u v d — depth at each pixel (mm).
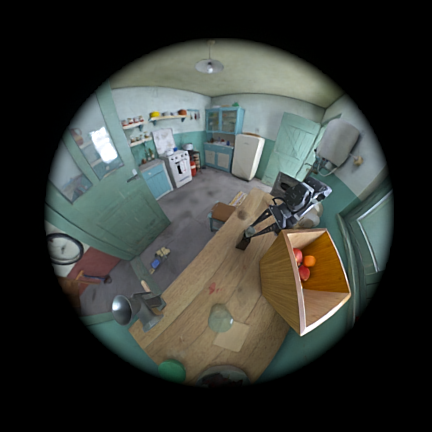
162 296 293
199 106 1454
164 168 1528
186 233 1350
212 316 261
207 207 1714
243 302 305
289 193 204
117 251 706
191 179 2231
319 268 212
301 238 248
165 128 1312
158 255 1068
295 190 190
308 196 196
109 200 484
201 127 1978
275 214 287
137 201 768
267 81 501
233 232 553
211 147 2347
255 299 311
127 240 788
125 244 768
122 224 681
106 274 669
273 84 526
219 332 207
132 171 582
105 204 458
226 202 1822
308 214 463
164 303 267
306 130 907
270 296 240
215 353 135
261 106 1155
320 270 204
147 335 140
